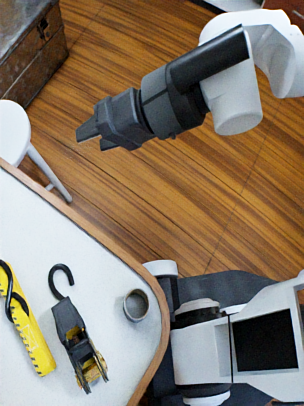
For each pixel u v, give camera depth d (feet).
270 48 1.003
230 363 1.677
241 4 4.169
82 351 1.460
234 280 3.251
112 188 4.314
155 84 1.161
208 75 0.967
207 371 1.734
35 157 3.370
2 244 1.813
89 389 1.458
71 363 1.472
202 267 3.886
